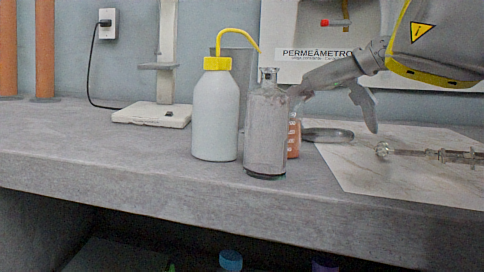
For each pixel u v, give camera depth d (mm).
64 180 600
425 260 415
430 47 311
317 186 486
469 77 307
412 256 419
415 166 567
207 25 1107
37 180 622
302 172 539
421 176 523
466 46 293
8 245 821
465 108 881
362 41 939
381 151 592
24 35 1377
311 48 986
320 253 1006
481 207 423
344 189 474
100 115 965
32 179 626
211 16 1101
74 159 595
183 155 619
